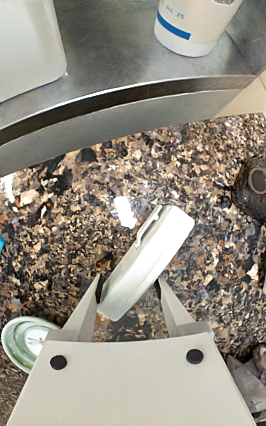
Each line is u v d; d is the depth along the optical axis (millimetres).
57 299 186
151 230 153
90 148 187
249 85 222
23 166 325
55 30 128
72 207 186
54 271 185
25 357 171
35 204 184
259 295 197
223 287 195
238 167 195
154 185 190
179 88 213
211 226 193
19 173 183
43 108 184
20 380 182
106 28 187
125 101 218
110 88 188
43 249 185
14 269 183
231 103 281
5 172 318
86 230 187
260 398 115
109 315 138
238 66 196
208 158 193
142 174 190
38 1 84
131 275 135
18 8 79
